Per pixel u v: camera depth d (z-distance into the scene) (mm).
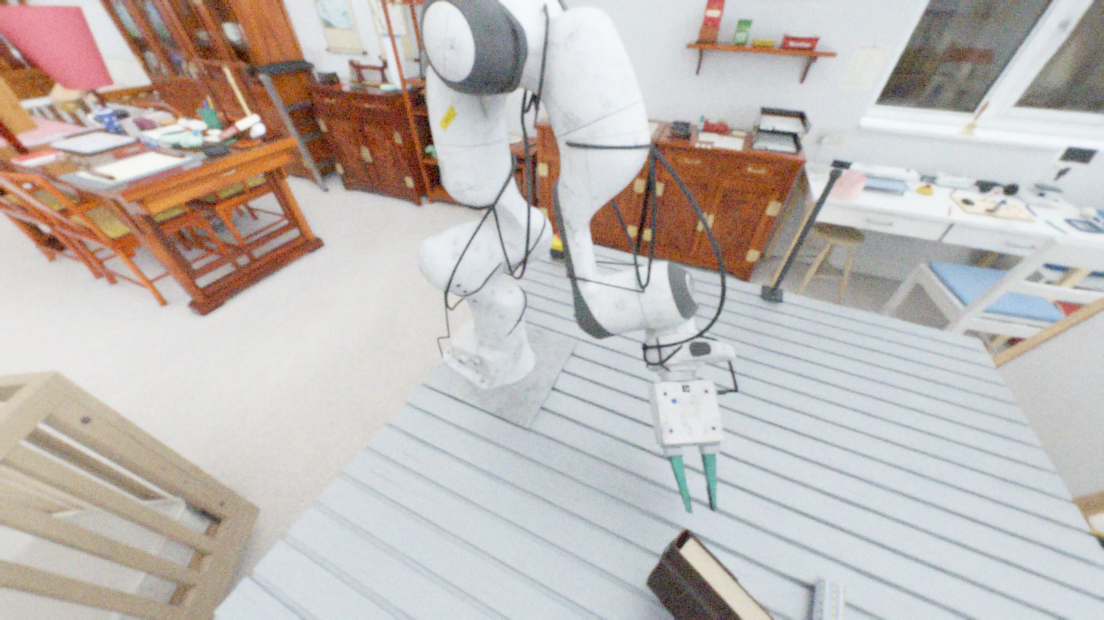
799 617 544
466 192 550
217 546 1106
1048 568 595
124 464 894
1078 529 644
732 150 2023
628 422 783
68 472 767
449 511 646
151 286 2152
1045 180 1866
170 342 2006
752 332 996
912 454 739
